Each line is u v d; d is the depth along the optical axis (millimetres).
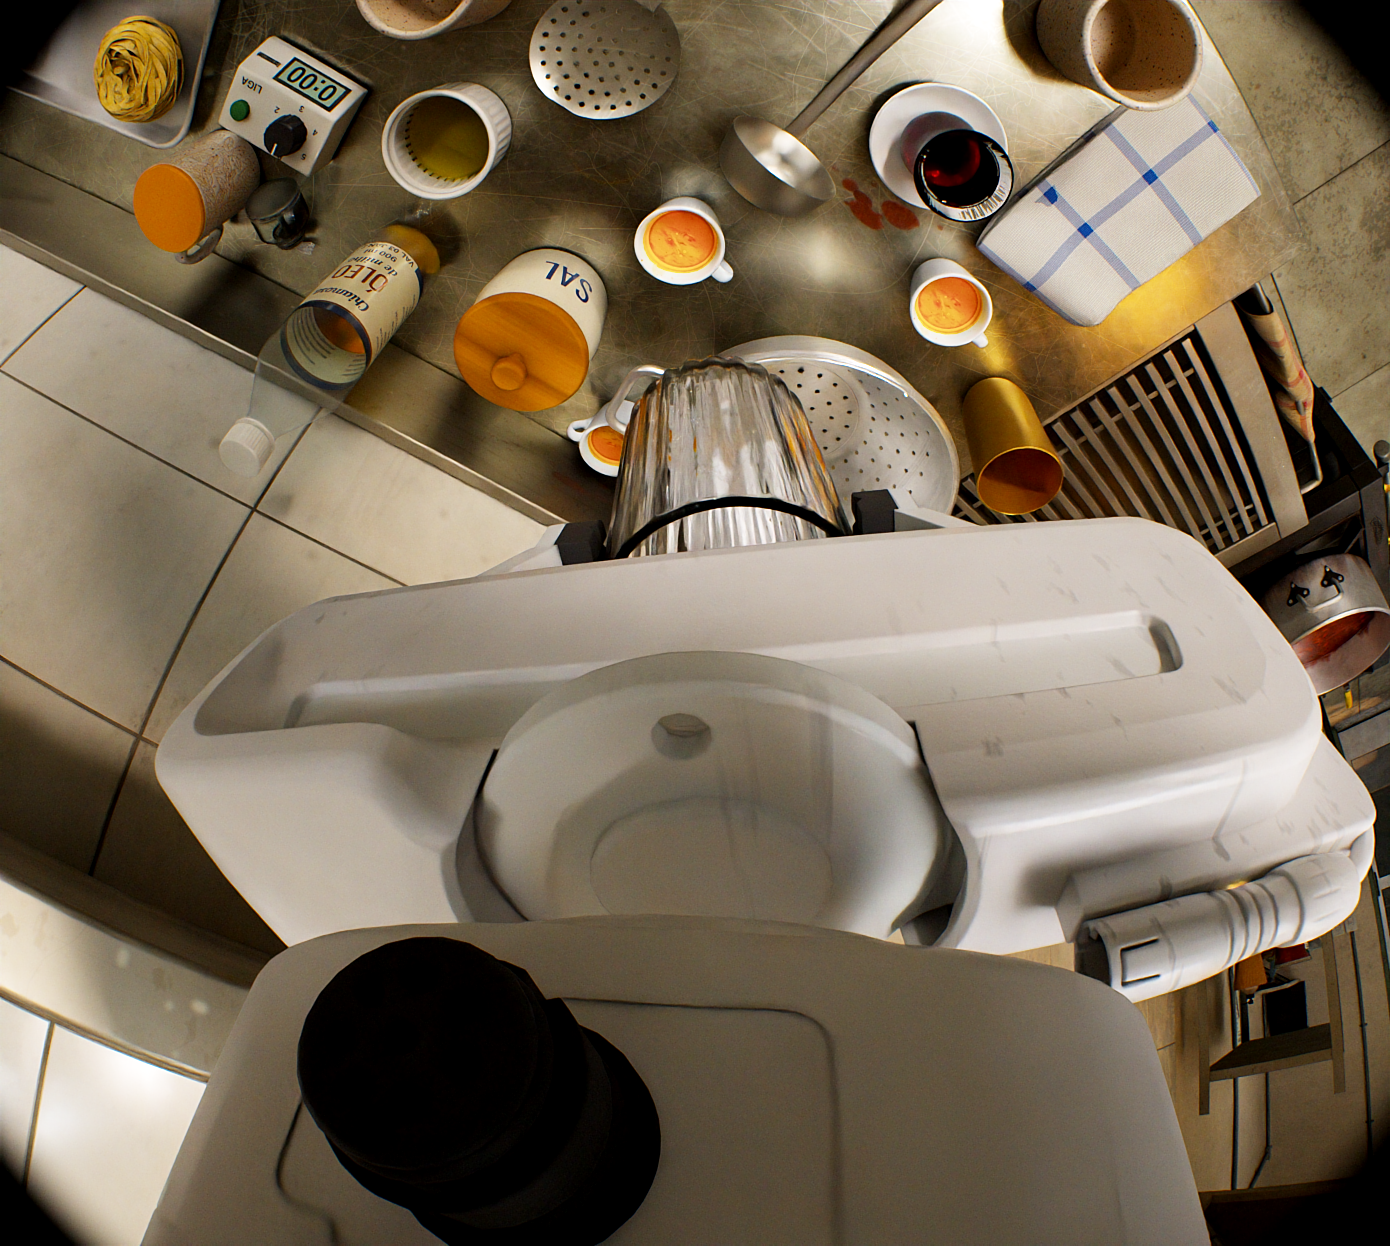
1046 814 63
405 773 71
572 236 463
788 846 75
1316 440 716
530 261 451
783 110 362
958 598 98
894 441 557
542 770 74
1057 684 81
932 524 142
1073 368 497
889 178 381
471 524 564
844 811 75
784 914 82
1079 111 312
